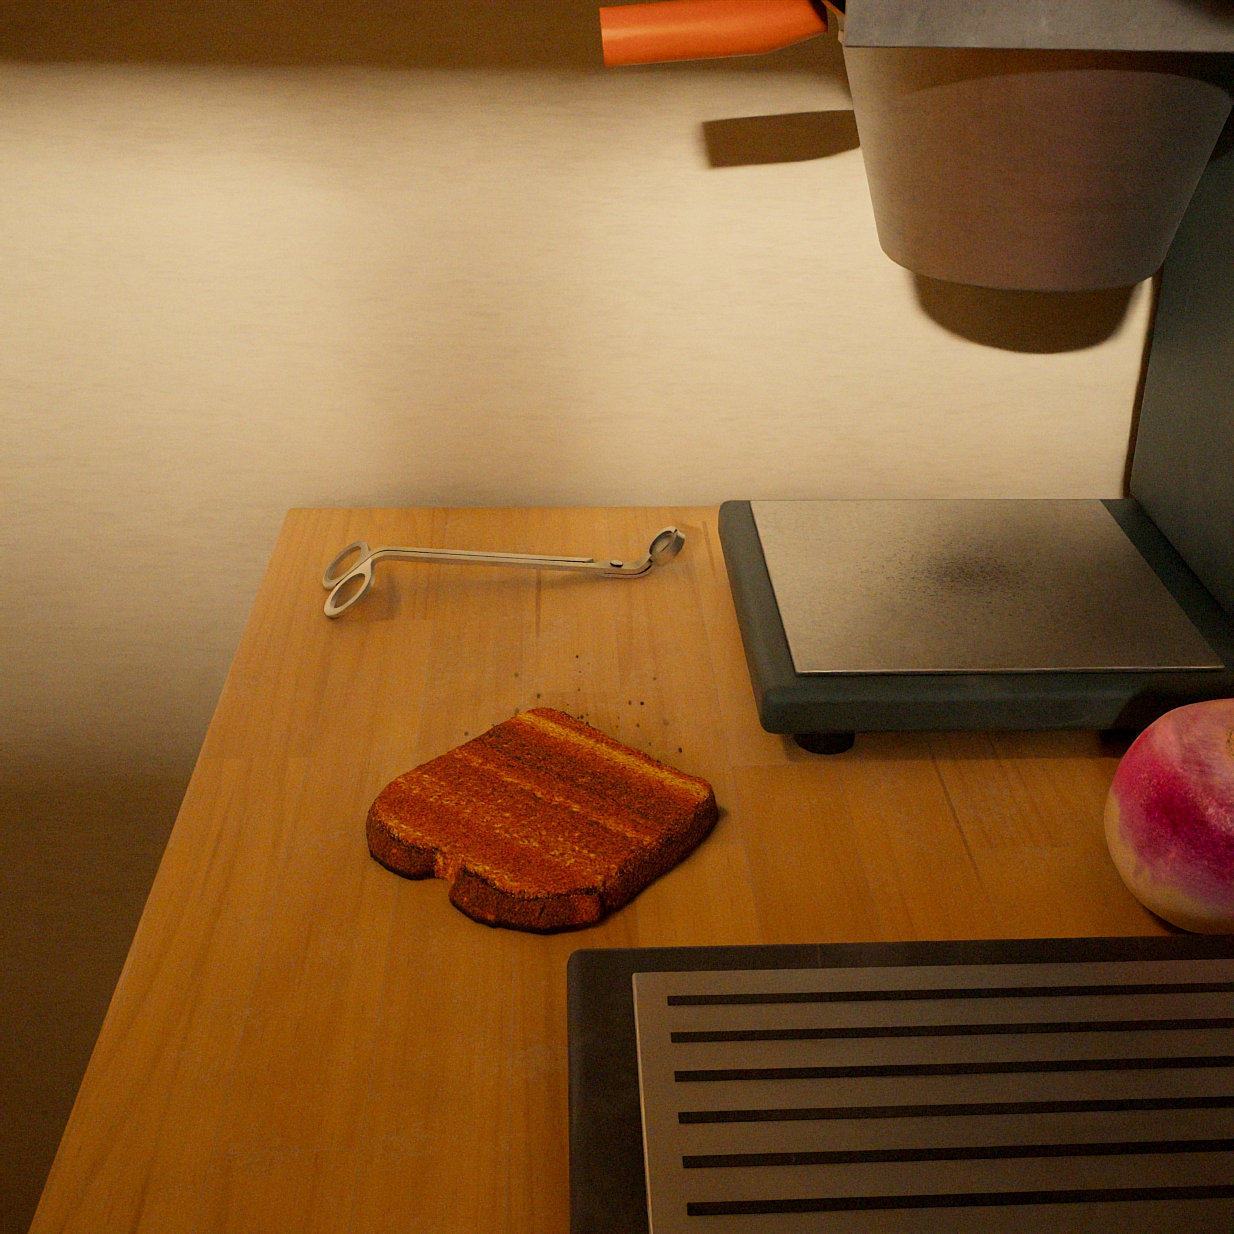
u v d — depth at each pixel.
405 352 0.878
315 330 0.869
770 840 0.628
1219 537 0.731
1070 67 0.579
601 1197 0.429
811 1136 0.445
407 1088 0.505
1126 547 0.787
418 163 0.834
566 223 0.853
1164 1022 0.489
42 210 0.833
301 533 0.869
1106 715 0.676
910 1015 0.490
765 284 0.874
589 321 0.877
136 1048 0.518
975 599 0.733
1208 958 0.523
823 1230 0.416
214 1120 0.492
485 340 0.878
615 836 0.605
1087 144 0.598
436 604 0.799
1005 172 0.610
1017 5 0.547
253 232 0.844
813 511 0.817
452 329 0.874
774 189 0.852
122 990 0.543
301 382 0.881
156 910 0.581
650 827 0.611
